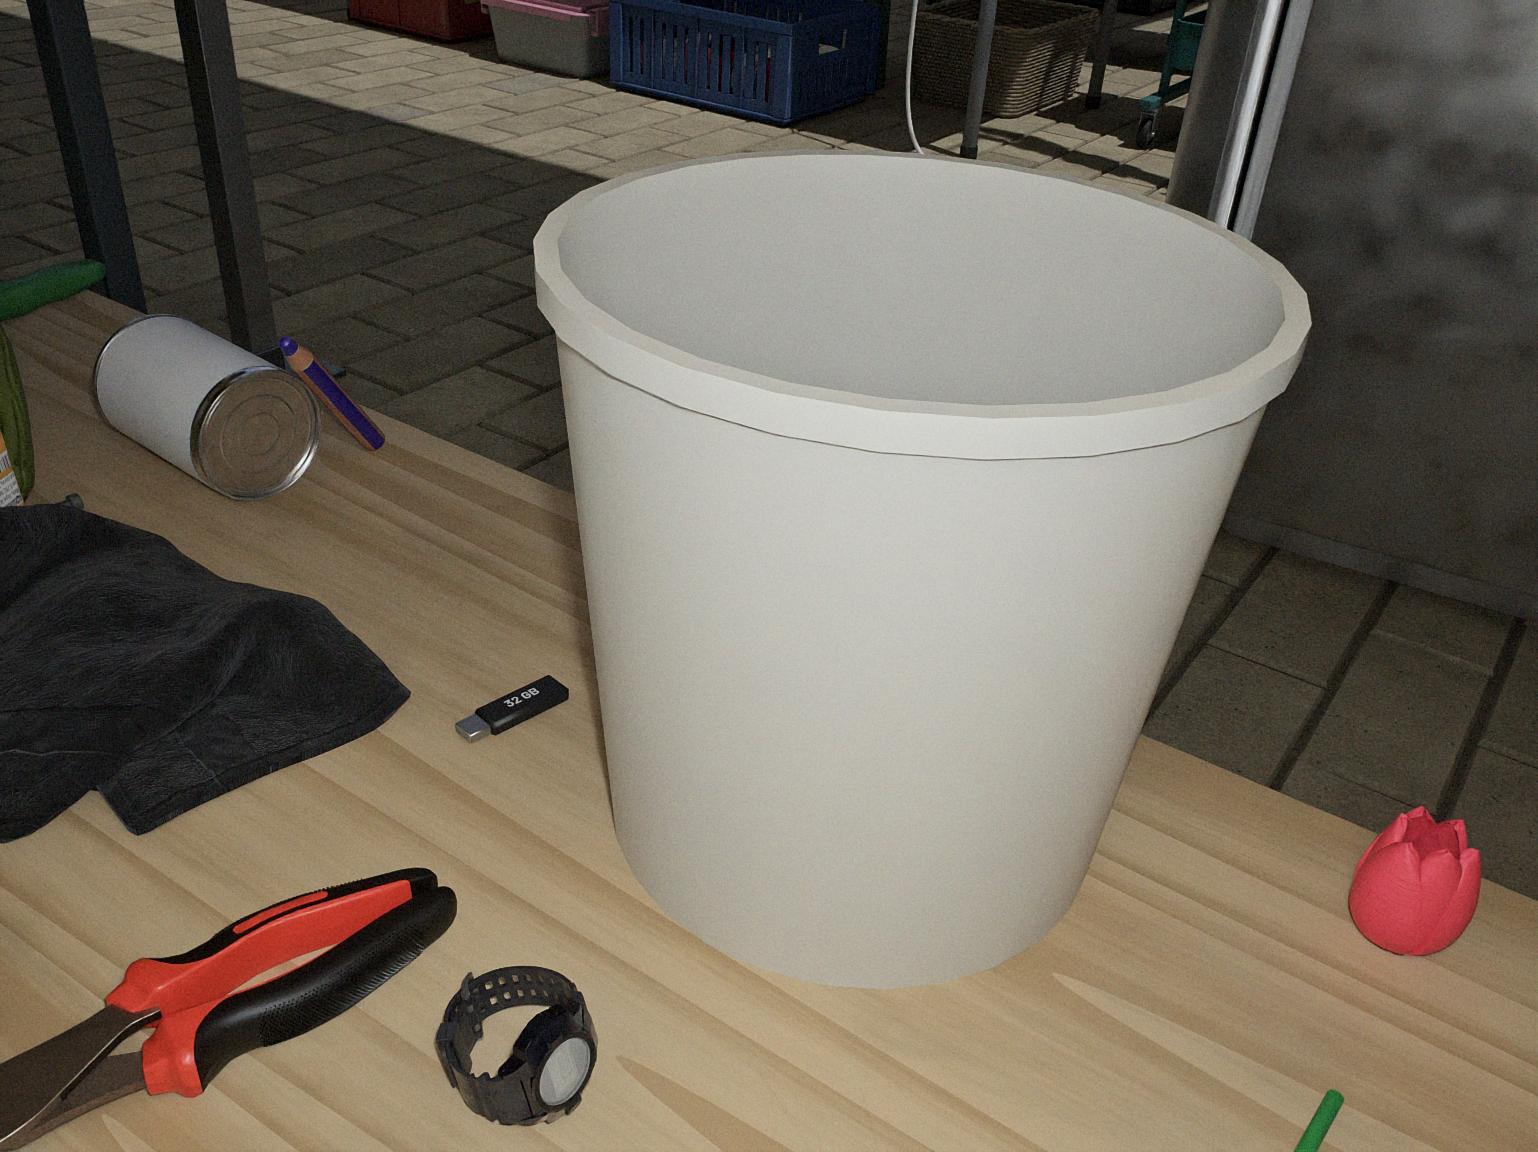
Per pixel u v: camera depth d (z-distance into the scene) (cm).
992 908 49.2
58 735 56.8
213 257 165.4
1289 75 100.2
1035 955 52.5
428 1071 46.6
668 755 47.6
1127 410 36.0
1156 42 320.5
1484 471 104.3
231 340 144.6
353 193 189.7
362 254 169.2
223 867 54.1
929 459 36.4
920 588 39.1
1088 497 38.0
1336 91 97.7
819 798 44.8
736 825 47.2
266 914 49.3
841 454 36.7
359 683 62.2
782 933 49.5
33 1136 42.8
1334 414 108.0
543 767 60.2
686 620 43.0
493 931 52.0
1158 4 352.0
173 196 184.7
